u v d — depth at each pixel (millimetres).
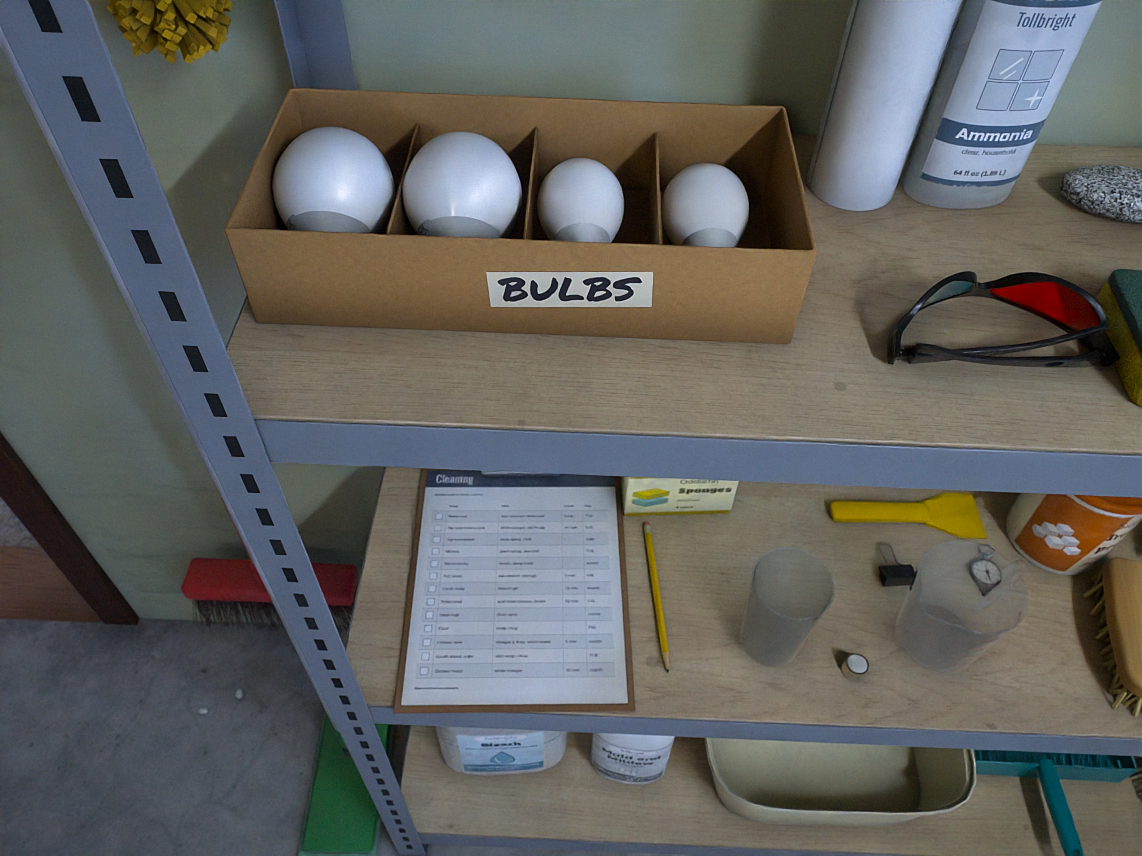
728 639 898
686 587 935
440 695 849
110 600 1396
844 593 934
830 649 893
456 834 1171
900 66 575
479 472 1022
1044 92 596
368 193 567
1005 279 570
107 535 1276
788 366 557
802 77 709
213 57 714
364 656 878
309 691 1396
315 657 760
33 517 1219
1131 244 644
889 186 653
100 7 686
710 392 541
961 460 527
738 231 585
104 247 590
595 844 1174
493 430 521
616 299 544
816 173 664
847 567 955
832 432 523
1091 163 710
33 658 1421
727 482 950
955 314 591
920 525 992
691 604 922
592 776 1222
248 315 577
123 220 409
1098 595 930
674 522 988
